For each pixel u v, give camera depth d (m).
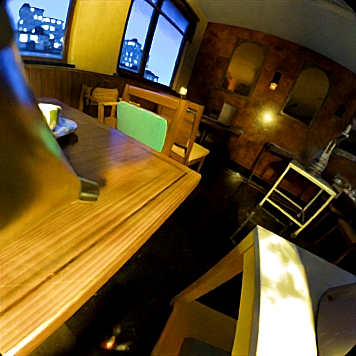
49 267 0.091
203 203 1.445
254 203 1.752
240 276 0.859
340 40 0.802
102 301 0.548
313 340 0.089
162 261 0.828
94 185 0.107
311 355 0.073
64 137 0.275
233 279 0.830
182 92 1.426
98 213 0.155
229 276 0.305
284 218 1.660
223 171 2.320
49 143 0.052
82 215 0.145
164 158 0.327
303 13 0.811
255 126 2.234
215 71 2.207
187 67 2.225
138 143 0.358
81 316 0.459
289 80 1.687
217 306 0.665
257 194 2.001
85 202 0.099
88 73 1.029
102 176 0.210
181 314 0.450
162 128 0.543
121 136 0.366
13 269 0.075
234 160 2.645
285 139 2.046
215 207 1.446
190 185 0.264
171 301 0.581
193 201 1.425
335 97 1.396
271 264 0.186
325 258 1.179
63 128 0.289
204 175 1.982
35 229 0.110
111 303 0.554
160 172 0.271
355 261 1.226
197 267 0.853
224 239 1.115
